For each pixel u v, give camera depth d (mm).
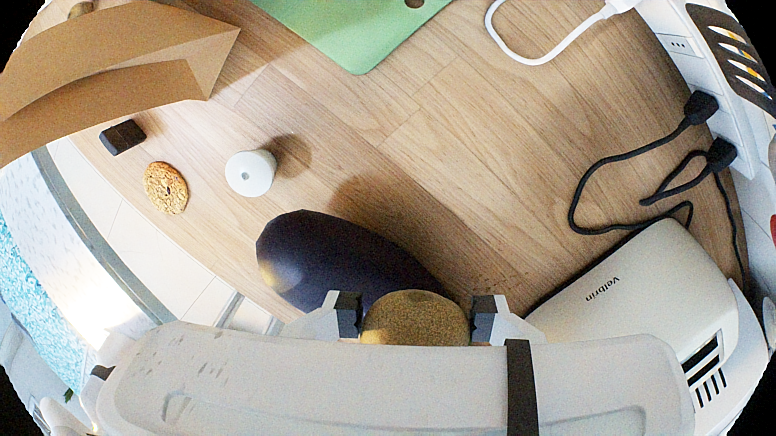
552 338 369
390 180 381
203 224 430
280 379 104
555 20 283
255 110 356
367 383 103
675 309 257
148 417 77
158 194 405
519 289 434
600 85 308
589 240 393
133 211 1465
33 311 1295
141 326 594
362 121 354
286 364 110
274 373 106
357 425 88
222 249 445
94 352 1309
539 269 418
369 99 343
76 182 1423
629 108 314
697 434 239
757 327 260
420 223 402
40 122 133
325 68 330
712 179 332
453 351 117
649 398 80
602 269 378
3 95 82
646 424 71
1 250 1137
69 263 545
